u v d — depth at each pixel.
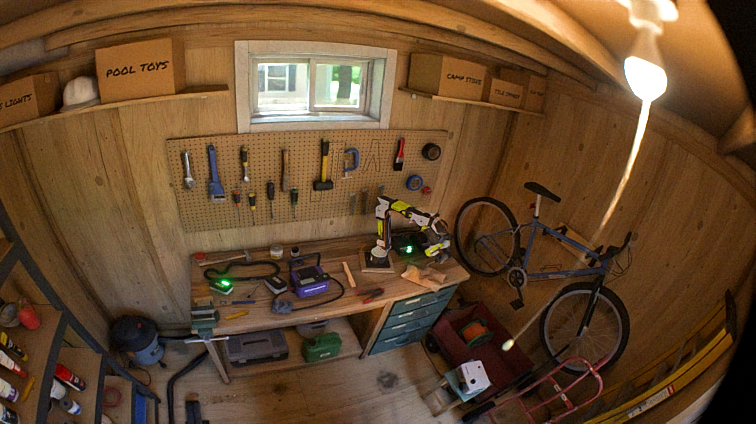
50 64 0.921
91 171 1.287
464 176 1.896
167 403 1.511
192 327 1.120
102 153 1.255
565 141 1.288
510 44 0.735
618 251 0.742
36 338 0.697
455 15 0.654
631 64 0.142
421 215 1.320
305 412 1.534
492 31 0.699
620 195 0.930
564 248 1.371
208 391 1.647
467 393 1.174
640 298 0.726
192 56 1.118
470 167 1.862
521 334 1.680
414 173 1.734
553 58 0.793
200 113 1.281
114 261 1.630
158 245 1.641
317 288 1.429
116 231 1.518
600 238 1.085
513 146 1.746
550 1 0.298
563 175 1.350
